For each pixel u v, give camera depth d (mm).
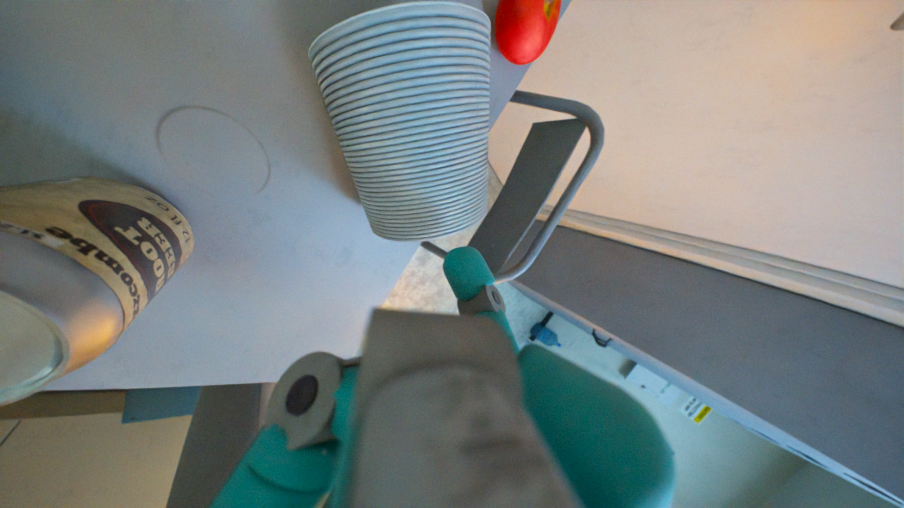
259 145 142
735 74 356
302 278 204
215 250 155
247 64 121
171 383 177
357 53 86
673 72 407
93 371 142
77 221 69
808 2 248
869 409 487
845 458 489
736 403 644
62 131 94
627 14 372
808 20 260
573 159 788
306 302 218
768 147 416
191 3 99
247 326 194
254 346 207
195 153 126
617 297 946
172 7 97
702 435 2093
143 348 155
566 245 1169
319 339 250
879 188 353
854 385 513
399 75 89
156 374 167
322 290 222
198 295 161
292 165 158
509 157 1015
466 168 125
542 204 402
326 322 244
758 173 468
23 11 73
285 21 121
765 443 1824
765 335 646
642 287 898
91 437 519
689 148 515
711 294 756
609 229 978
